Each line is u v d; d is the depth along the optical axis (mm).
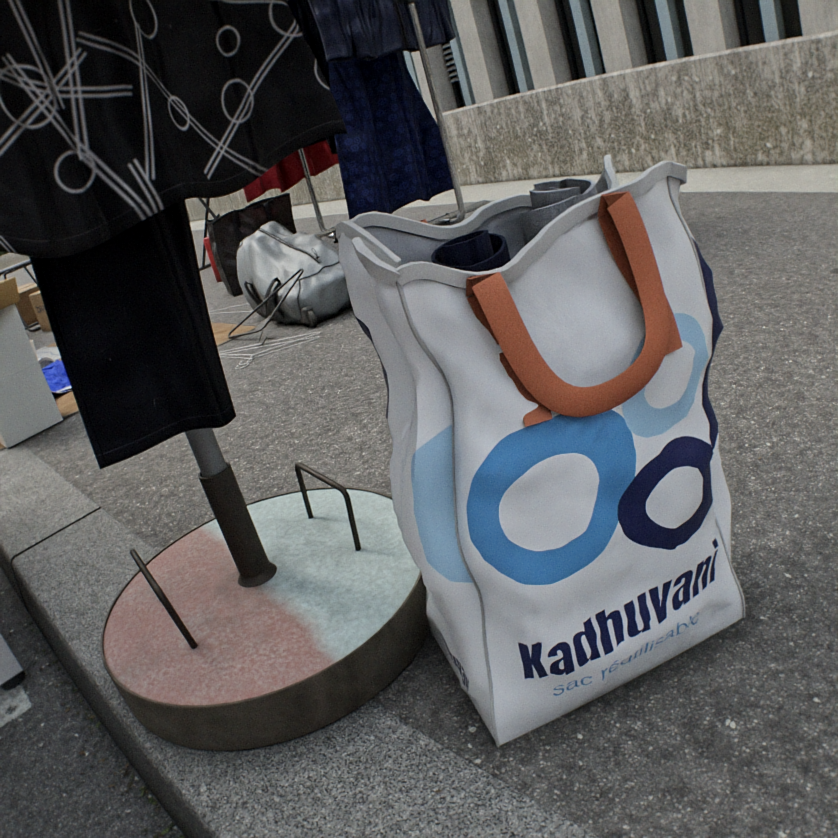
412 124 2460
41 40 532
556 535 554
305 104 685
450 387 537
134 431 706
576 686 624
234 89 653
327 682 691
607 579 587
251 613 803
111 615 877
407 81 2488
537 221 564
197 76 609
